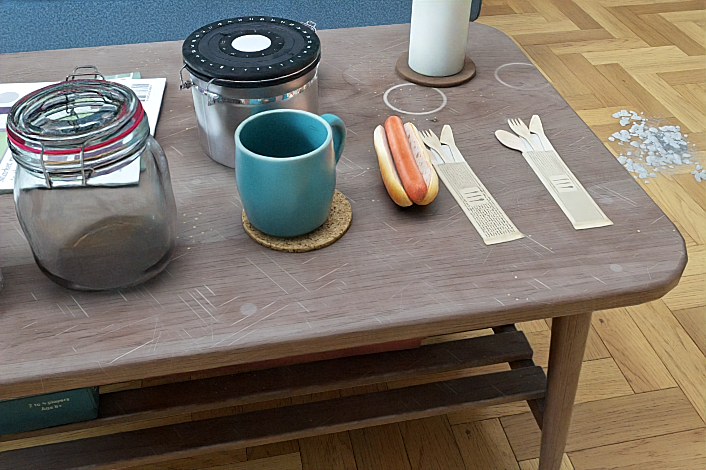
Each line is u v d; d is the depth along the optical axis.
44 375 0.494
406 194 0.611
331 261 0.586
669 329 1.093
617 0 2.131
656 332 1.088
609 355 1.051
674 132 1.545
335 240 0.604
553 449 0.789
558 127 0.755
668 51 1.860
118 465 0.720
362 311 0.542
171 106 0.782
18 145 0.471
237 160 0.562
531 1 2.118
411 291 0.559
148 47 0.897
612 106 1.631
